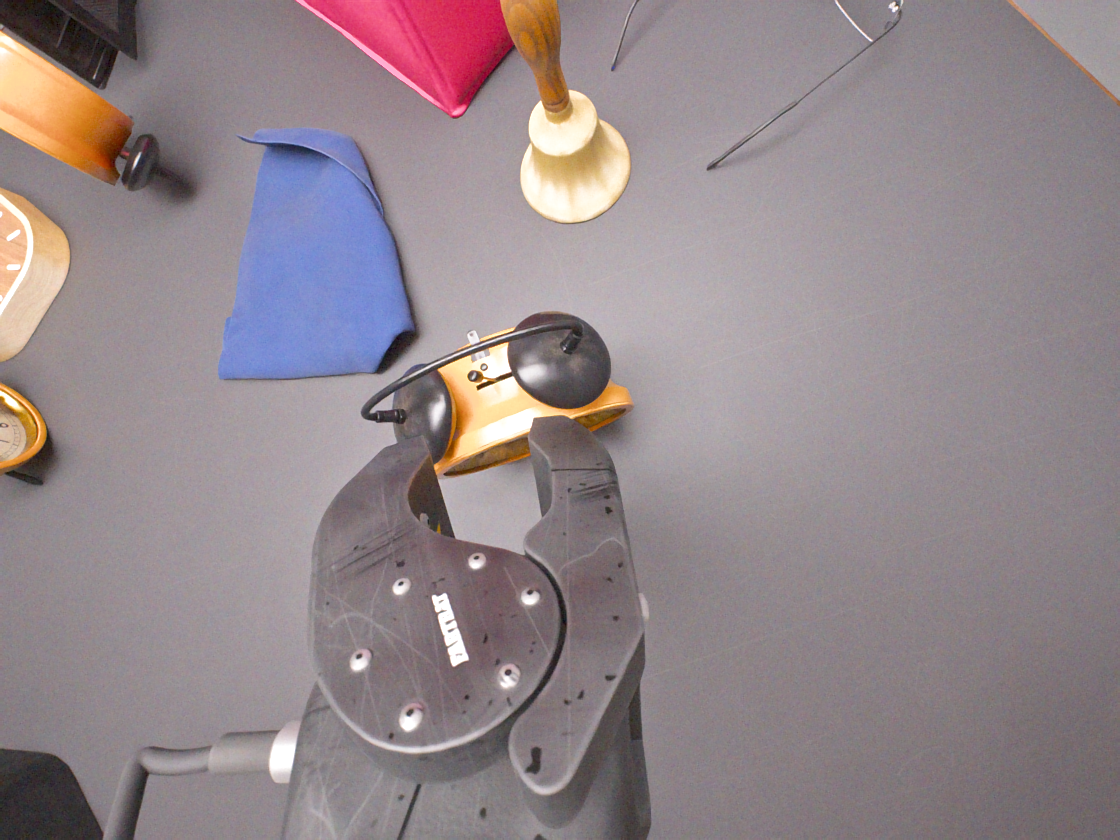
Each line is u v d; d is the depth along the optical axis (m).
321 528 0.117
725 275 0.312
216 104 0.413
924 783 0.263
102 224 0.425
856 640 0.276
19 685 0.394
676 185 0.324
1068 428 0.266
